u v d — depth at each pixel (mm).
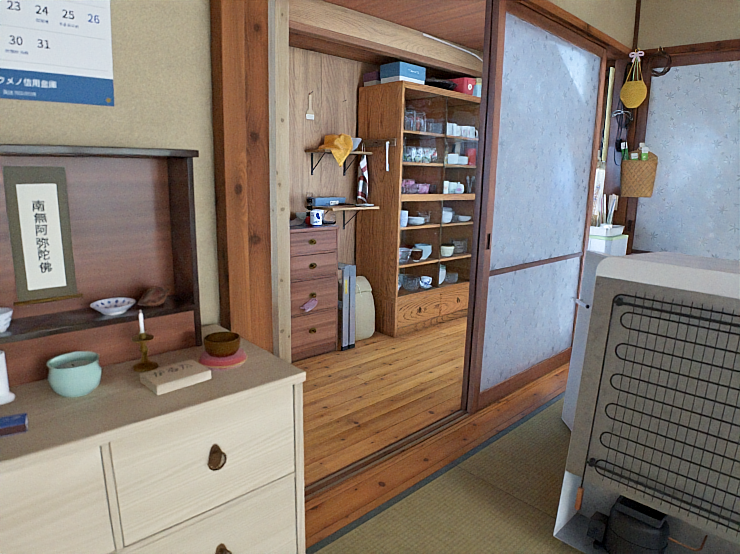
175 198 1068
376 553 1417
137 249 1070
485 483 1763
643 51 2789
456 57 3332
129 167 1028
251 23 1193
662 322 1172
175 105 1110
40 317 939
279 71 2373
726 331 1060
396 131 3095
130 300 1023
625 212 2999
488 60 1980
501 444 2029
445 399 2441
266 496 963
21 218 904
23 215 906
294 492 1013
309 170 3178
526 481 1776
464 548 1441
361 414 2270
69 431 711
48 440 684
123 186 1027
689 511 1132
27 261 924
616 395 1264
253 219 1296
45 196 926
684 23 2611
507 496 1689
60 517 696
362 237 3469
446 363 2915
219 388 879
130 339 984
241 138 1175
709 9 2509
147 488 786
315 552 1415
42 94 925
